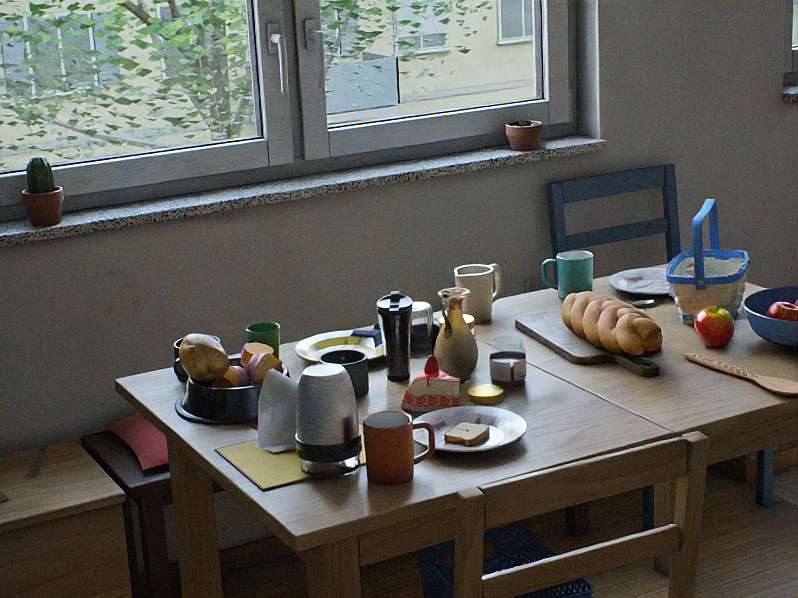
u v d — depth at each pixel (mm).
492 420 2507
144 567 3226
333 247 3619
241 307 3534
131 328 3409
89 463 3219
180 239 3418
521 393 2660
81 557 3065
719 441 2596
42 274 3277
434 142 3806
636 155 4008
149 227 3374
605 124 3934
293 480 2319
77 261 3310
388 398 2670
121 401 3438
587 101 3953
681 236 4151
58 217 3257
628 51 3917
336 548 2255
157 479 3115
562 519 3867
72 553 3054
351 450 2321
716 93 4095
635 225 3972
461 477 2307
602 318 2781
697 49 4027
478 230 3814
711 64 4063
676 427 2465
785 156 4273
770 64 4166
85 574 3079
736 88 4126
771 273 4351
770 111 4206
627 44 3910
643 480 2093
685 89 4039
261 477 2337
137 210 3353
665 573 3528
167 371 2879
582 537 3758
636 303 3147
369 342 2959
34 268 3265
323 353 2925
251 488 2307
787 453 4082
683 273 3088
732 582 3486
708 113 4097
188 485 2832
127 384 2816
